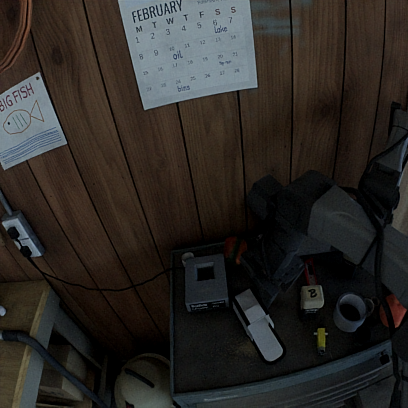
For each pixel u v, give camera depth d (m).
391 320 0.283
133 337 1.308
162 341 1.353
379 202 0.482
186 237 0.899
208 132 0.685
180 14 0.504
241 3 0.498
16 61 0.497
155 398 0.979
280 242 0.435
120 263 0.949
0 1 0.395
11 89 0.534
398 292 0.256
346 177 0.813
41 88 0.552
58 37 0.490
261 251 0.461
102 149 0.679
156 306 1.136
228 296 0.743
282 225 0.392
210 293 0.688
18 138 0.616
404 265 0.242
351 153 0.759
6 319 0.824
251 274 0.507
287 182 0.805
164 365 1.146
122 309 1.135
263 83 0.618
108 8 0.474
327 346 0.578
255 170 0.769
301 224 0.364
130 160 0.709
